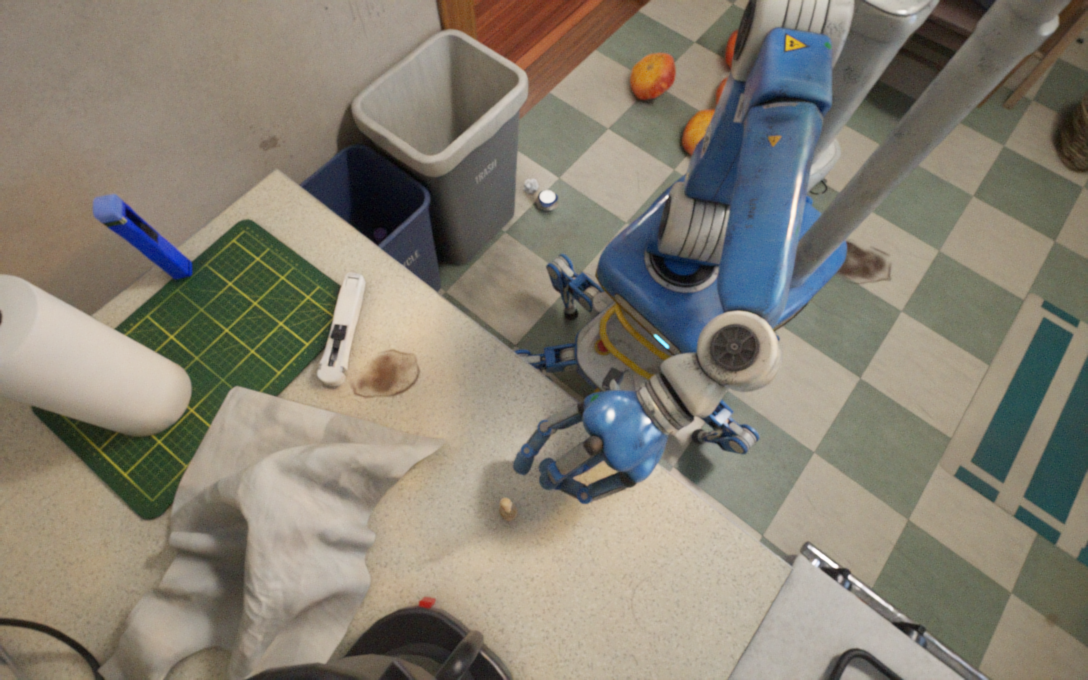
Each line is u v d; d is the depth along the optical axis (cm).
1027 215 191.4
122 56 90.7
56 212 97.2
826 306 176.5
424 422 66.7
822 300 177.3
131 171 103.3
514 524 62.4
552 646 57.8
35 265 99.8
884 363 169.4
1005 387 166.5
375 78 137.4
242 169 122.5
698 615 59.2
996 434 160.8
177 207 115.5
